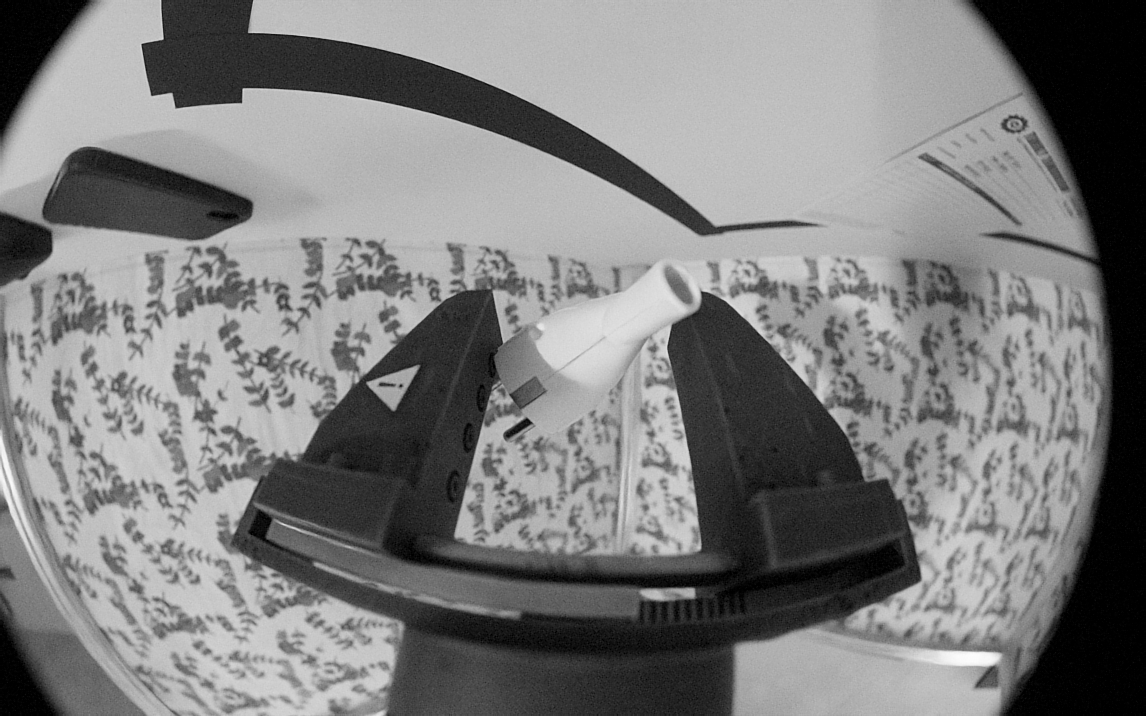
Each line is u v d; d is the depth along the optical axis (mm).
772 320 449
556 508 567
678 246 424
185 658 153
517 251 457
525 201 262
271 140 106
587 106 124
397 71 87
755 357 74
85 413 116
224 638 202
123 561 129
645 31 69
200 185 109
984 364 163
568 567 51
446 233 343
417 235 337
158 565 163
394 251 340
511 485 491
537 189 236
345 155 145
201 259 201
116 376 146
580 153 175
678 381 99
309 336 290
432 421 71
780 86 79
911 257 239
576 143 162
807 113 89
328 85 83
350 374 324
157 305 174
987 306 146
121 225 85
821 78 62
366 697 325
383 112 114
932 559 215
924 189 93
